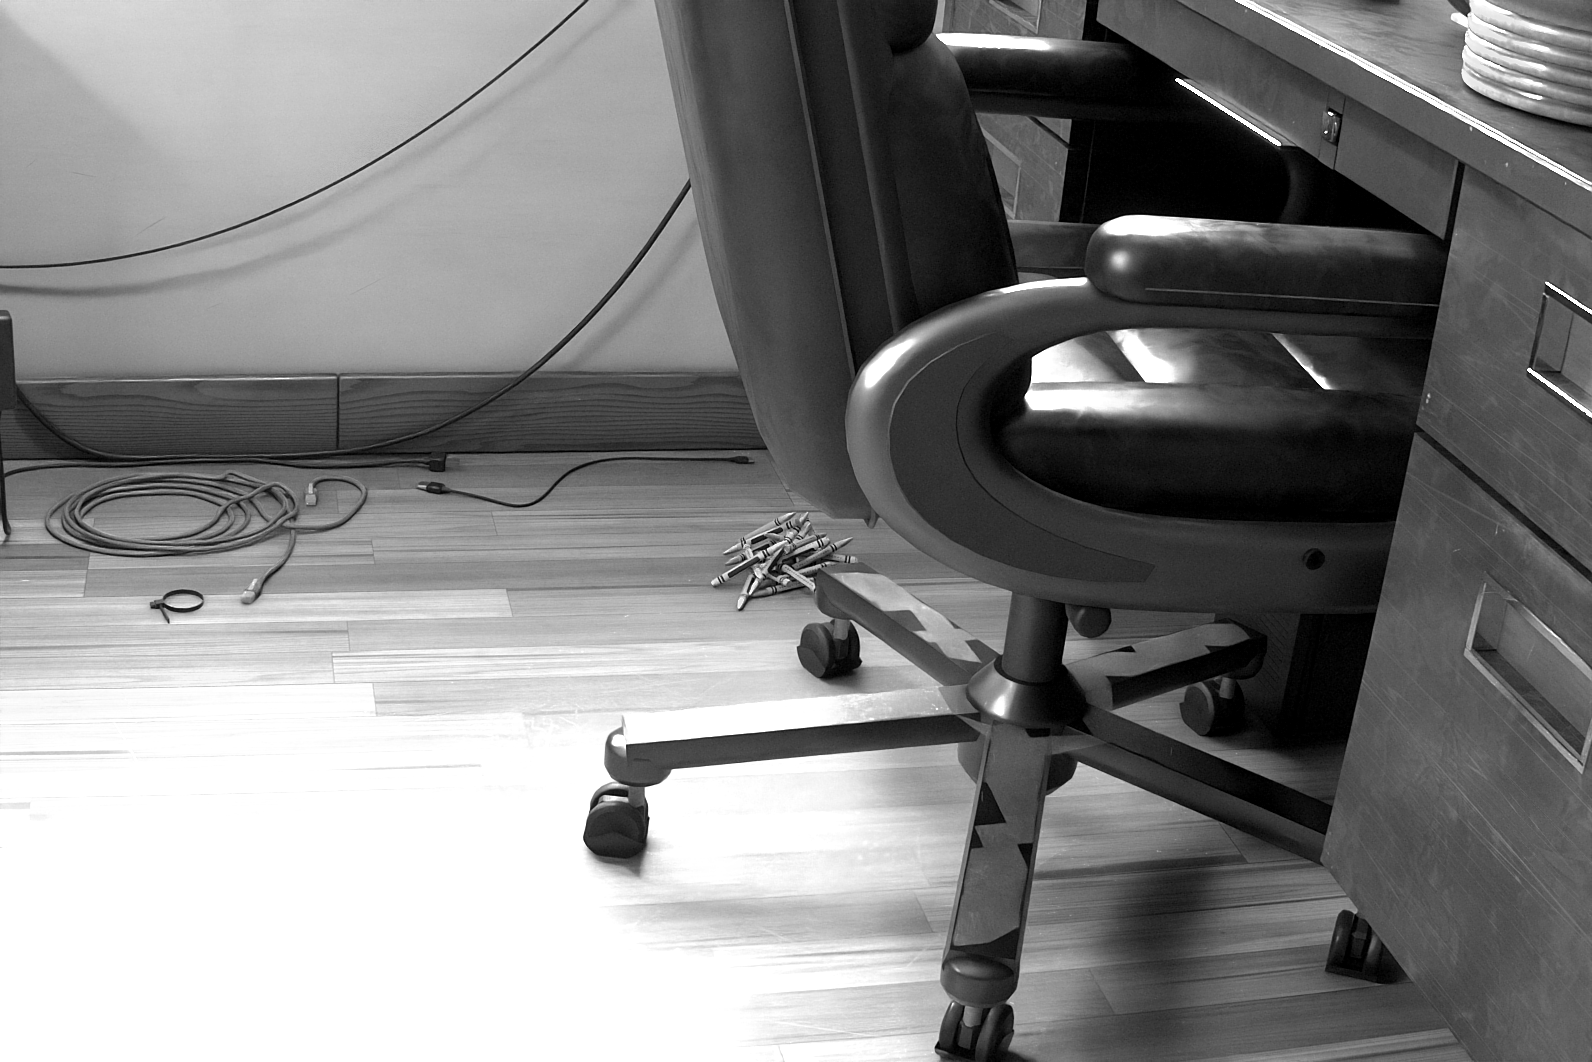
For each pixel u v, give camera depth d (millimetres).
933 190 1385
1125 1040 1661
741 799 1942
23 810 1802
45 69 2293
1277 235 1382
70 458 2476
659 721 1815
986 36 1906
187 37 2319
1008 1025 1622
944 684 1925
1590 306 1203
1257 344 1701
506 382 2566
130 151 2357
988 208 1417
